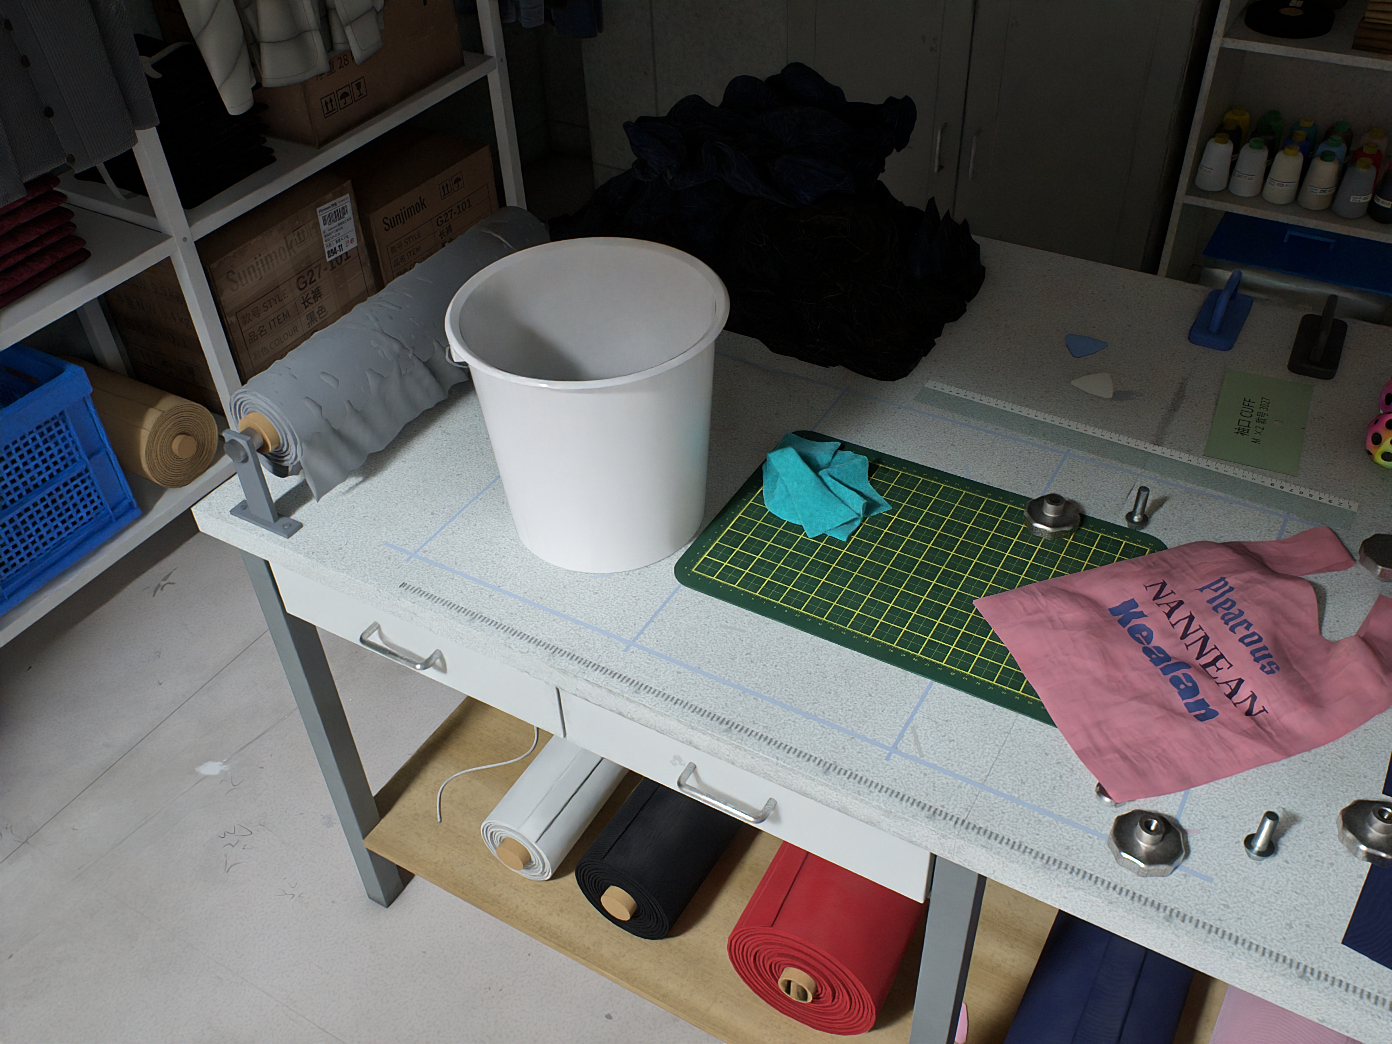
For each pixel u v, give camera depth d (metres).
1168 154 2.551
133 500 2.453
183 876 2.001
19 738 2.232
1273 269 2.694
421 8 2.731
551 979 1.841
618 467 1.217
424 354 1.486
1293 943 0.975
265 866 2.009
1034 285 1.732
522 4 2.917
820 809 1.178
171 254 2.367
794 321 1.609
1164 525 1.347
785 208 1.618
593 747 1.328
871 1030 1.578
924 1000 1.280
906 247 1.714
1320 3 2.521
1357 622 1.229
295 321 2.687
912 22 2.638
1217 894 1.010
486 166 3.078
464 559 1.349
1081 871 1.031
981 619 1.248
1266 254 2.742
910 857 1.149
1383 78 2.675
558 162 3.939
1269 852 1.025
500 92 3.011
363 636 1.395
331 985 1.848
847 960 1.457
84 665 2.362
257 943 1.905
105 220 2.386
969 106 2.682
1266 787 1.086
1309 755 1.111
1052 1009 1.430
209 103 2.371
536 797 1.725
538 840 1.690
